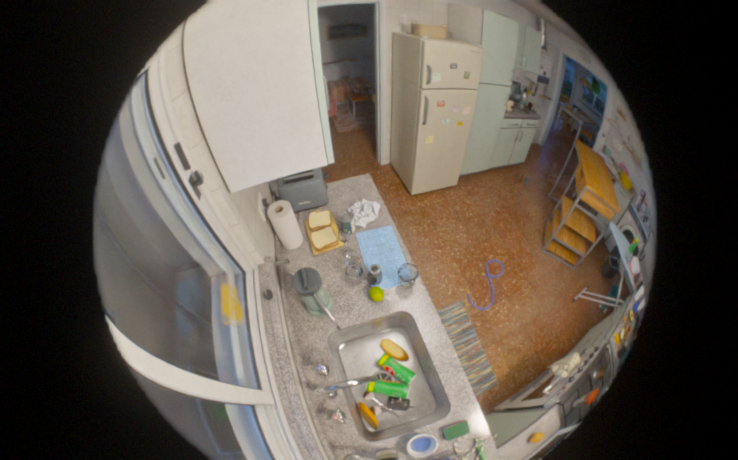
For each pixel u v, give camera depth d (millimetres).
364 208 1274
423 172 2394
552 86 2589
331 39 3793
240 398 371
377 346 1060
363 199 1339
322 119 570
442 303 1901
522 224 2395
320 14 3247
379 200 1362
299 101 509
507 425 790
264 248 926
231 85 406
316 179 1204
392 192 2700
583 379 648
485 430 612
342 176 2888
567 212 1874
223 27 276
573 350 1221
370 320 959
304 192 1222
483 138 2391
